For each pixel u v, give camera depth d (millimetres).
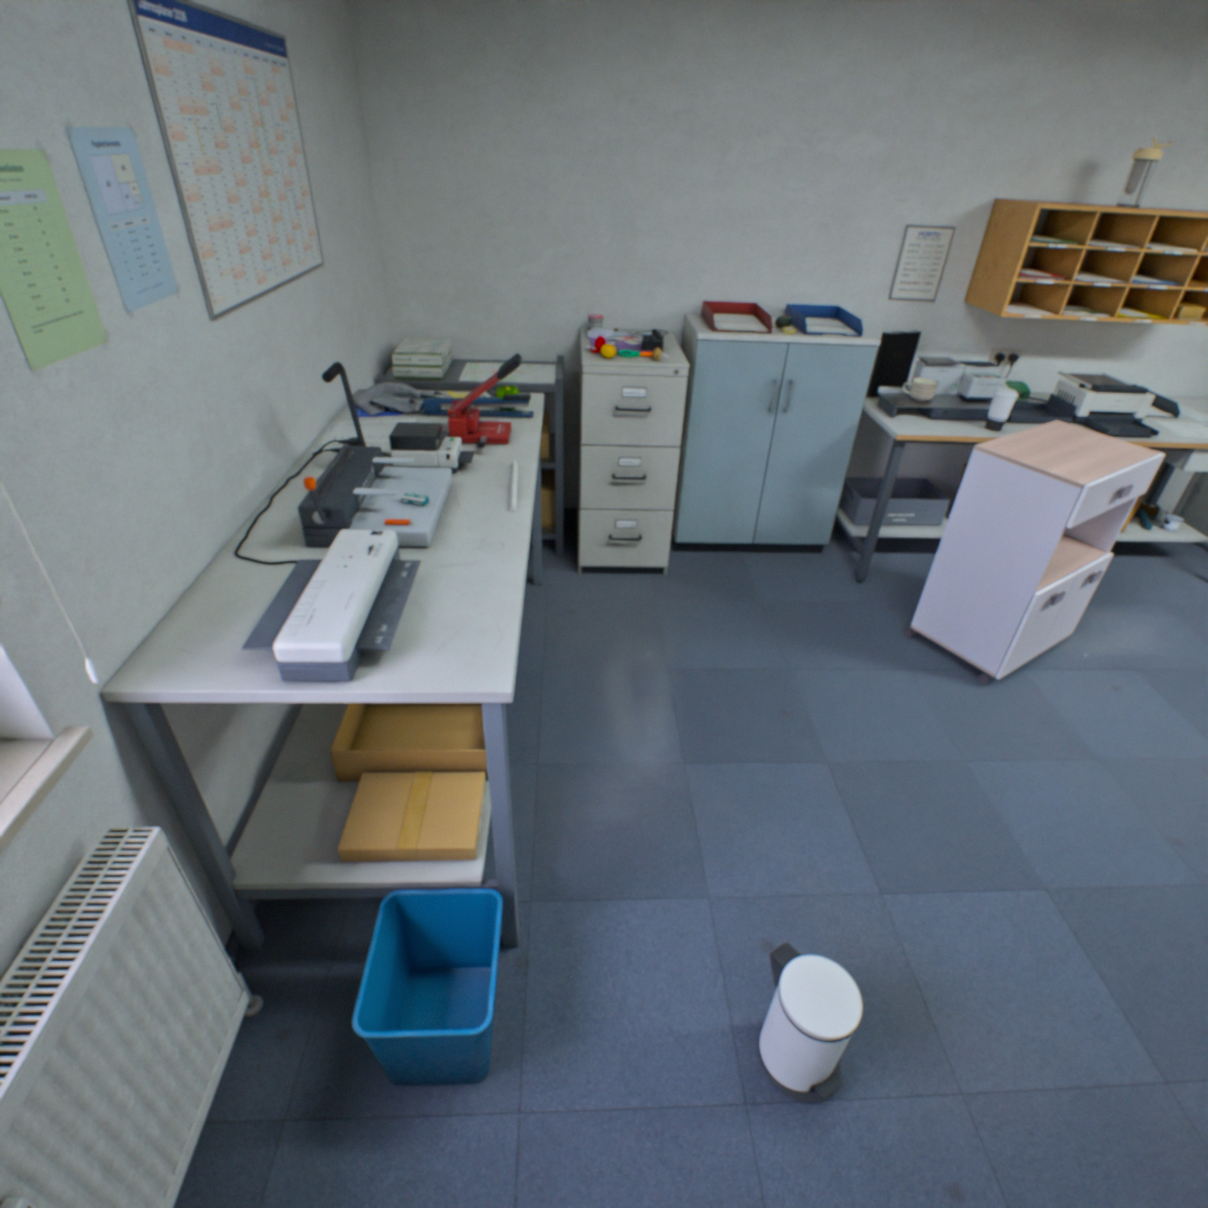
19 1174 861
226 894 1583
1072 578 2584
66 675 1137
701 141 2841
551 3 2568
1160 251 2844
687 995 1684
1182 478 3843
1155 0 2637
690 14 2606
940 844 2087
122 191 1262
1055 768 2370
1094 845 2105
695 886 1936
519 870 1955
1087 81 2779
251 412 1800
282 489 1922
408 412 2475
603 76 2702
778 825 2123
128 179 1278
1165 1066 1585
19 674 1037
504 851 1539
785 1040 1444
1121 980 1754
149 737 1294
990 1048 1607
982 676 2728
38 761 1069
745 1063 1562
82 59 1151
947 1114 1491
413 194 2899
